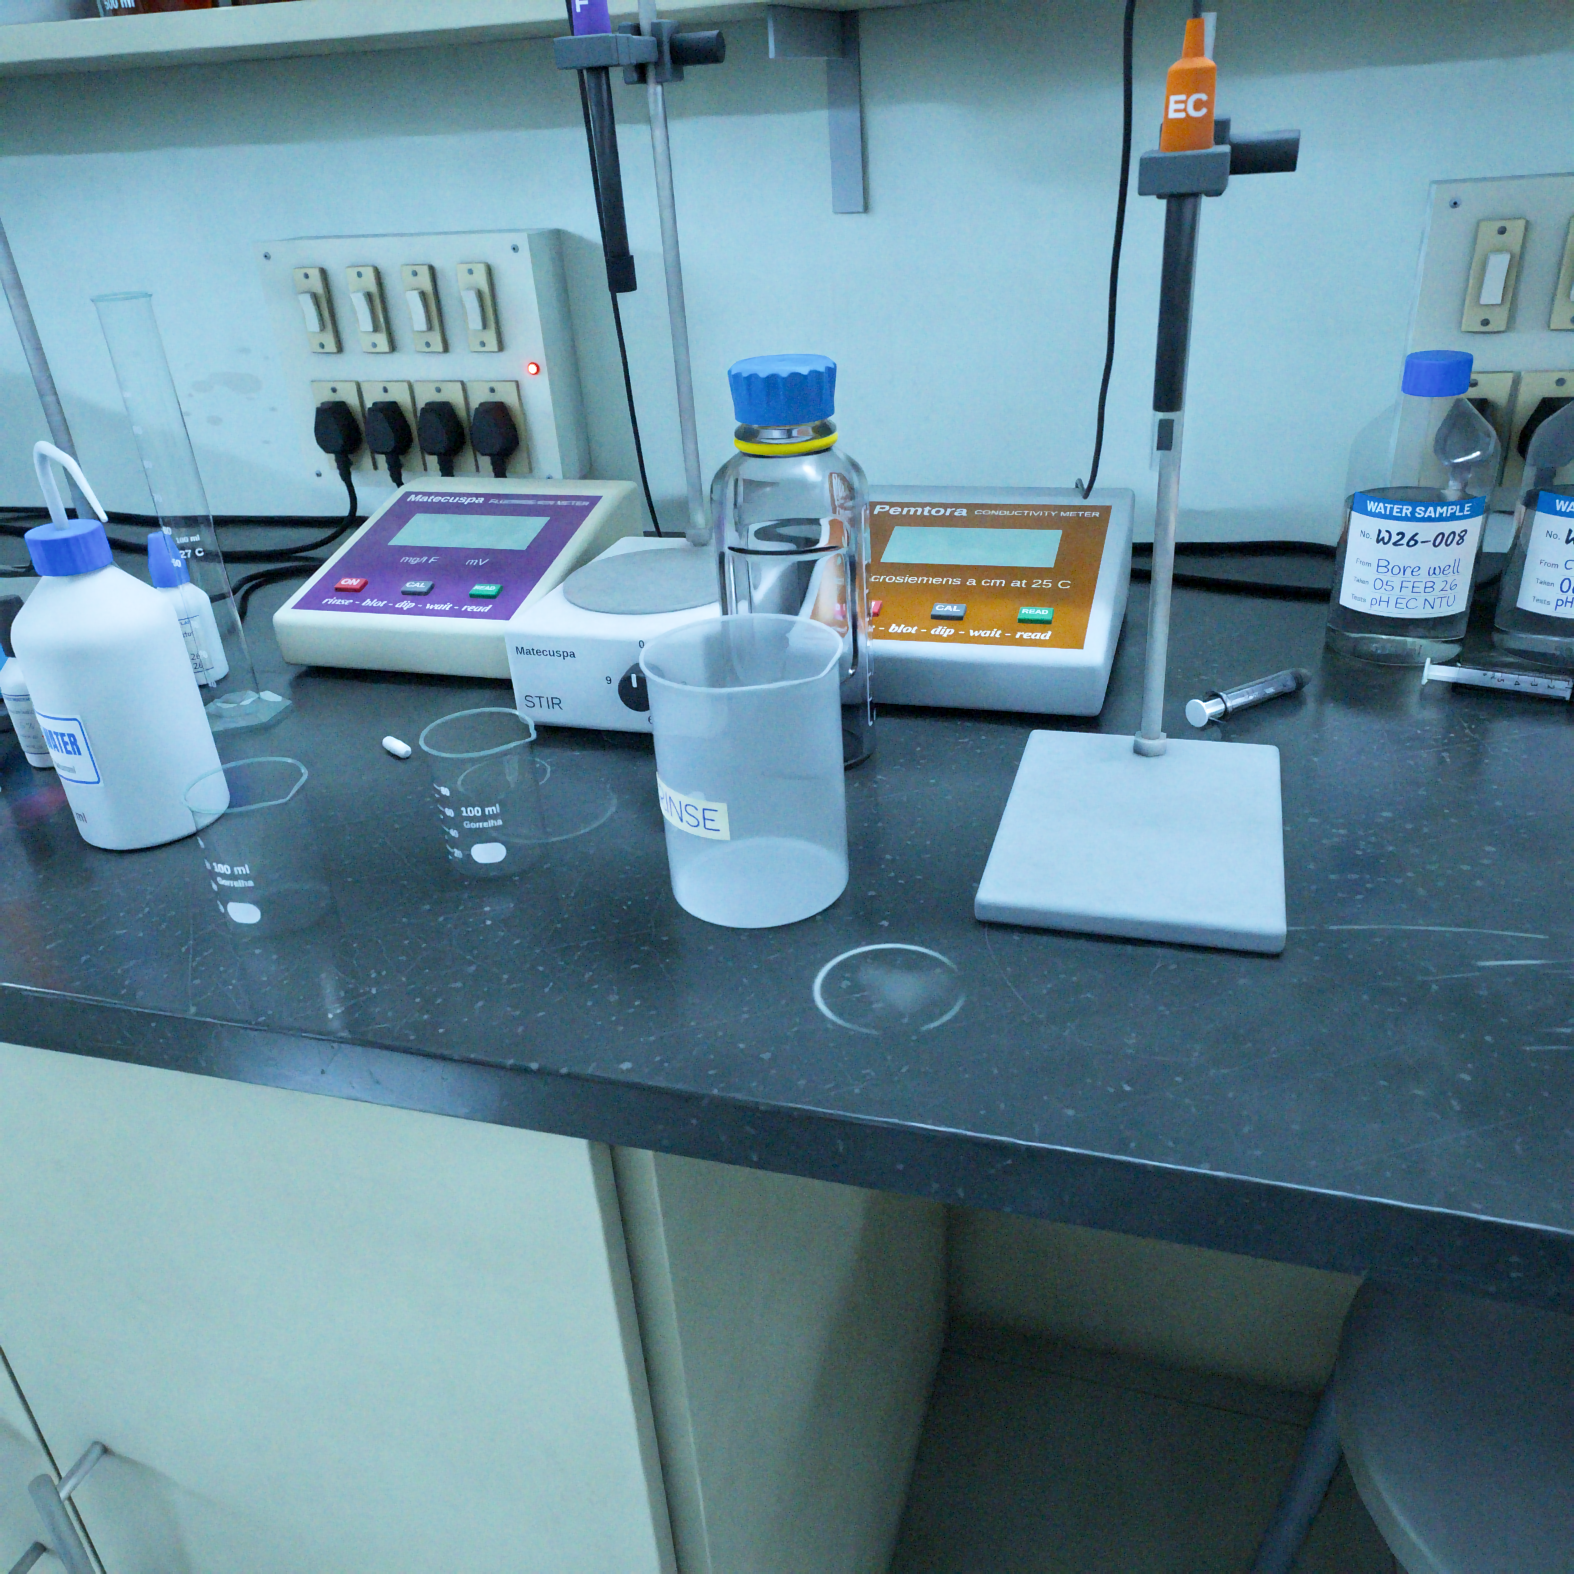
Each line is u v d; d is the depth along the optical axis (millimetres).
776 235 1033
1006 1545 1271
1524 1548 618
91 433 1311
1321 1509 1286
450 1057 536
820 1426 937
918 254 1008
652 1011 551
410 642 880
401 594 904
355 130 1093
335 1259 654
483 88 1048
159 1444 789
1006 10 920
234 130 1124
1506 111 866
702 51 745
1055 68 927
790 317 1058
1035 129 948
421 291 1062
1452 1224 431
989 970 562
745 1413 757
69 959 616
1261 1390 1401
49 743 686
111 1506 842
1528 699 761
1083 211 962
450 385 1100
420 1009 563
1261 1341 1380
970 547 855
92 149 1171
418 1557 762
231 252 1176
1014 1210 484
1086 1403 1399
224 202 1157
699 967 577
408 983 581
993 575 827
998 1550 1268
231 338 1216
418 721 834
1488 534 983
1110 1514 1292
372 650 892
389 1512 748
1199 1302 1380
